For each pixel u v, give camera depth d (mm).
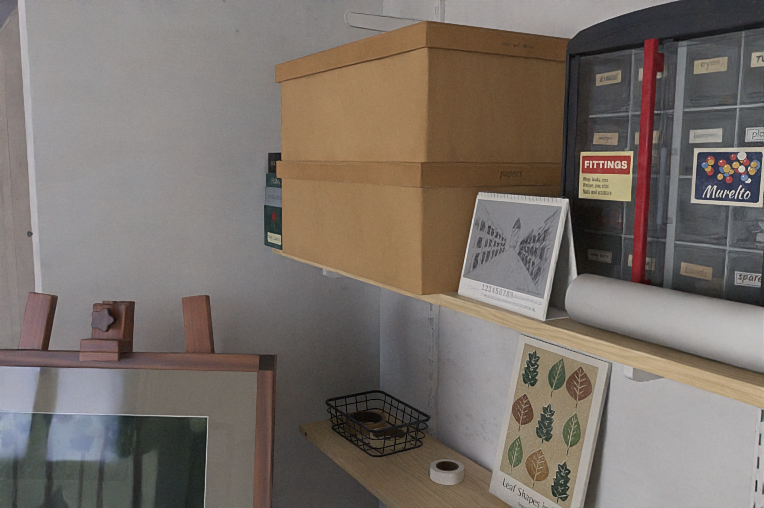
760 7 717
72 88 1379
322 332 1721
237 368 1068
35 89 1347
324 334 1724
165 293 1518
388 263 1081
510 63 1036
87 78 1390
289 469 1721
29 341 1110
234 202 1570
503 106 1040
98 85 1402
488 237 977
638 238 845
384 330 1785
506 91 1039
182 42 1472
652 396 1075
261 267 1621
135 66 1432
